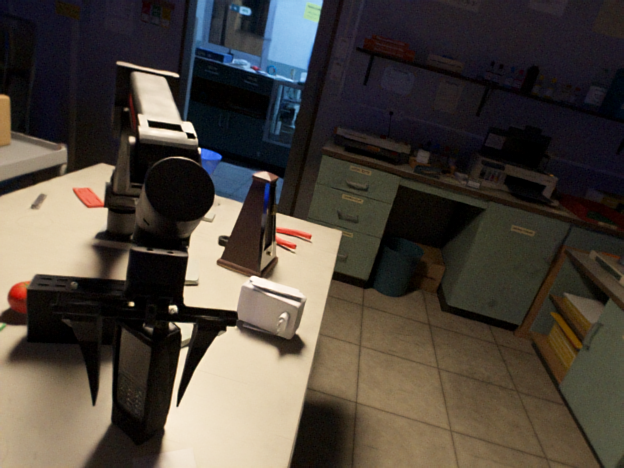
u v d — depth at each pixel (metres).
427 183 2.382
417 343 2.296
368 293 2.671
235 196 3.660
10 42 3.018
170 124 0.493
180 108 3.101
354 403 1.772
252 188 0.928
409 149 2.514
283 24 6.004
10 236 0.870
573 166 2.860
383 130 2.932
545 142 2.589
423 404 1.871
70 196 1.105
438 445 1.677
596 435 1.759
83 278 0.649
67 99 3.133
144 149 0.444
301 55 6.116
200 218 0.397
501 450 1.737
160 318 0.432
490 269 2.491
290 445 0.580
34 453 0.485
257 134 4.509
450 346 2.351
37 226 0.931
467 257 2.490
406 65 2.772
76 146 3.253
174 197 0.386
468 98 2.795
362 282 2.699
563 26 2.589
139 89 0.566
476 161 2.620
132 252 0.347
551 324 2.511
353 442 1.587
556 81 2.697
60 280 0.635
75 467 0.482
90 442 0.513
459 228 2.803
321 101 2.916
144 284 0.411
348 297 2.563
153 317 0.415
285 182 3.286
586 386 1.899
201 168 0.406
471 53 2.702
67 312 0.385
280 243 1.136
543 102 2.690
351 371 1.952
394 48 2.542
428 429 1.742
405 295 2.772
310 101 3.053
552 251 2.369
